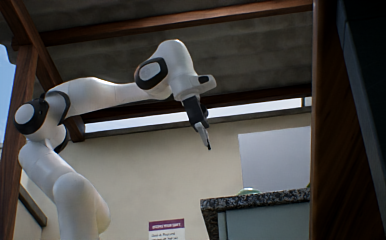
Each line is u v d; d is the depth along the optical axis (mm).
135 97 1955
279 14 3254
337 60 396
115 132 3945
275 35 3543
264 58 3698
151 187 3696
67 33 3368
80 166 3865
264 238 1363
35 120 1841
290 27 3493
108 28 3338
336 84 417
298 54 3675
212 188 3626
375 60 311
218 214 1416
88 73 3721
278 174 2761
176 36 3482
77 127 3840
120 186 3735
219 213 1417
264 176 2766
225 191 3601
